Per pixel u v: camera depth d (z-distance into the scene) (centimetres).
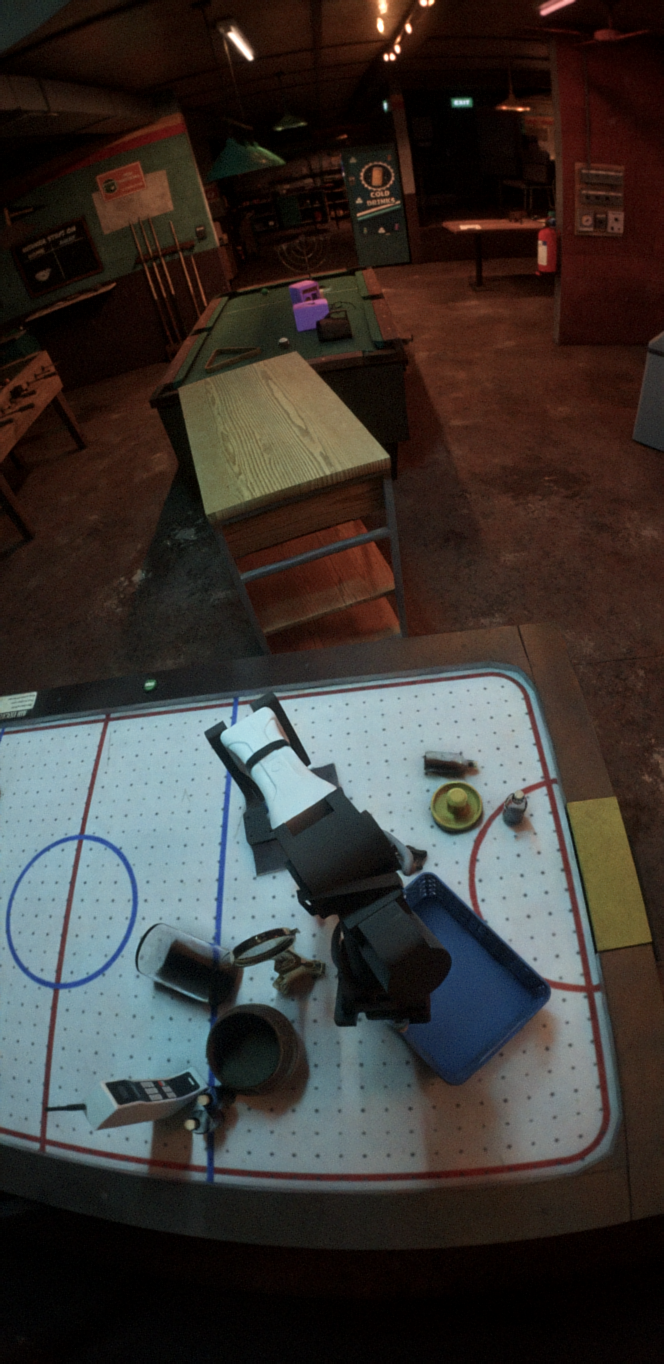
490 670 114.3
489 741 104.9
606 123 223.7
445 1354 68.3
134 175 337.5
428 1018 45.8
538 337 400.5
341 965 51.3
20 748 124.3
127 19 109.3
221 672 123.4
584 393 330.1
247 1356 68.9
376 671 116.3
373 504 146.9
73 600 281.8
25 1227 115.8
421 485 286.6
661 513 247.6
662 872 154.8
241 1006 76.9
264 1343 75.4
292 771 49.0
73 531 325.7
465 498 274.2
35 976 91.3
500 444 301.3
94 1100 56.8
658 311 347.9
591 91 203.9
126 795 111.5
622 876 83.3
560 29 165.1
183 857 101.5
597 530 246.2
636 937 77.3
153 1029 83.5
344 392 239.0
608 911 80.6
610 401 320.2
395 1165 66.6
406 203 543.3
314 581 184.0
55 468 394.2
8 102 124.9
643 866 157.3
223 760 59.9
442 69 355.5
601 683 197.7
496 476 282.3
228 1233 61.2
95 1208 64.2
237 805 106.1
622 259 315.5
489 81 395.9
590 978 77.5
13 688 251.1
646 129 220.3
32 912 99.1
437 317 457.2
